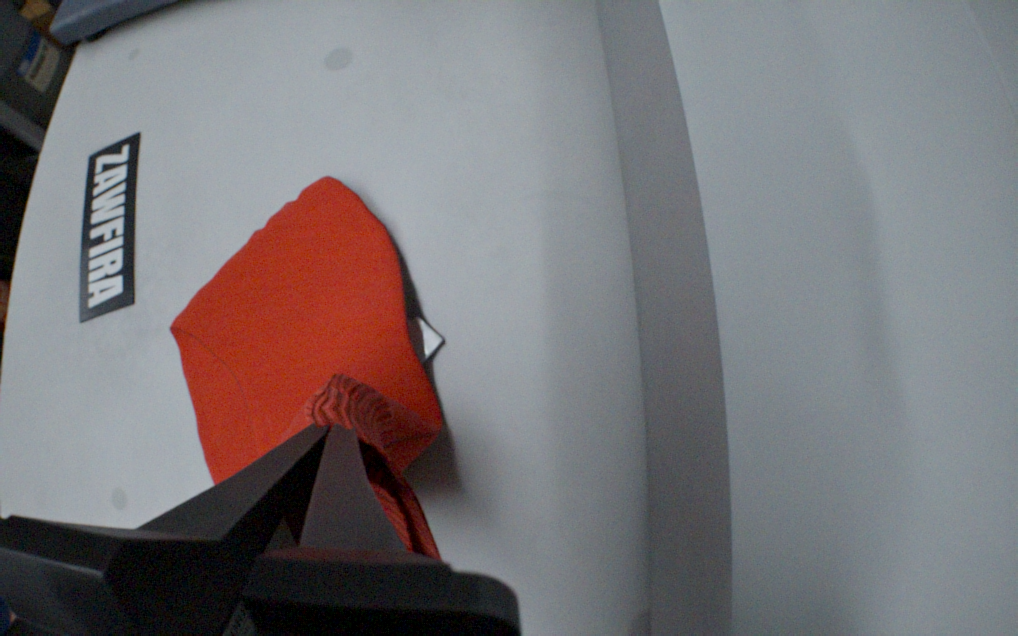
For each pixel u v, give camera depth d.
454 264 0.184
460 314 0.181
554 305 0.180
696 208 0.104
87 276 0.190
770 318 0.095
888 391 0.090
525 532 0.167
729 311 0.096
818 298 0.095
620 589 0.162
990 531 0.082
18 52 0.871
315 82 0.201
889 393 0.090
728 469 0.092
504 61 0.199
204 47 0.210
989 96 0.099
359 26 0.206
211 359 0.179
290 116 0.199
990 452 0.085
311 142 0.196
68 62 1.095
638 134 0.148
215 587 0.066
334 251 0.178
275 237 0.176
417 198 0.189
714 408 0.099
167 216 0.194
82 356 0.185
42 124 1.086
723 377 0.094
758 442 0.091
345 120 0.197
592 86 0.195
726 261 0.098
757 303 0.096
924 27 0.104
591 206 0.186
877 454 0.088
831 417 0.091
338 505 0.081
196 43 0.211
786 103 0.103
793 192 0.099
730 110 0.103
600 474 0.169
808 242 0.097
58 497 0.174
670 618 0.129
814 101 0.102
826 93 0.102
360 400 0.127
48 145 0.208
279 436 0.169
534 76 0.197
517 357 0.177
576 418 0.173
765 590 0.086
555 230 0.184
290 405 0.173
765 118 0.102
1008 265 0.091
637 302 0.168
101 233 0.193
